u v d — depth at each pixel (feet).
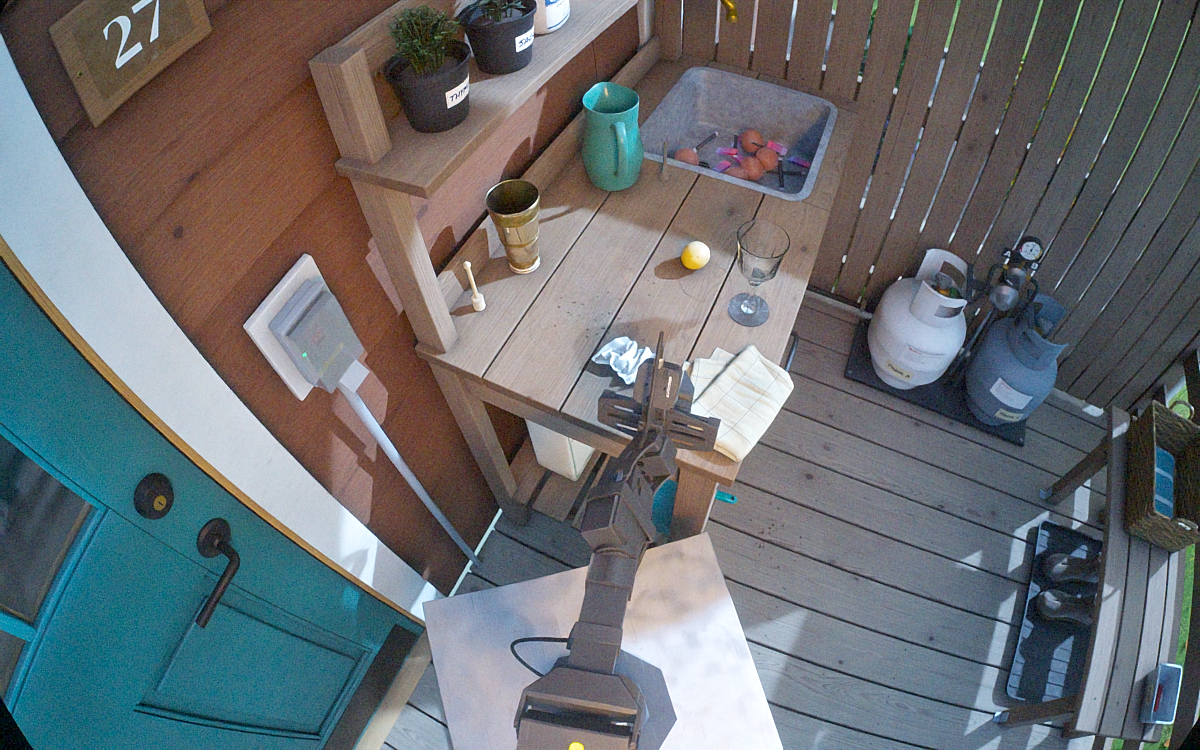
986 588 4.944
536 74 2.561
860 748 4.241
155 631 2.052
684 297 3.468
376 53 2.165
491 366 3.254
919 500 5.556
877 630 4.871
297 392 2.588
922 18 3.933
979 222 5.123
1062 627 4.538
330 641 3.675
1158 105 3.115
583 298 3.489
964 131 4.514
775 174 4.877
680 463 2.939
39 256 1.174
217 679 2.547
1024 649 4.490
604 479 5.108
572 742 1.402
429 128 2.308
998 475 5.616
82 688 1.587
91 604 1.667
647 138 4.422
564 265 3.637
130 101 1.384
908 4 3.903
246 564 2.636
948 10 3.749
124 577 1.849
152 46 1.304
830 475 5.787
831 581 5.182
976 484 5.588
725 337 3.303
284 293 2.317
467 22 2.485
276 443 2.526
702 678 2.760
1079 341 5.404
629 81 4.630
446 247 3.494
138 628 1.943
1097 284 4.753
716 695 2.703
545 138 4.086
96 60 1.132
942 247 5.590
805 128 4.869
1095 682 3.006
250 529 2.618
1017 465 5.656
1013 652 4.516
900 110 4.716
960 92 4.255
